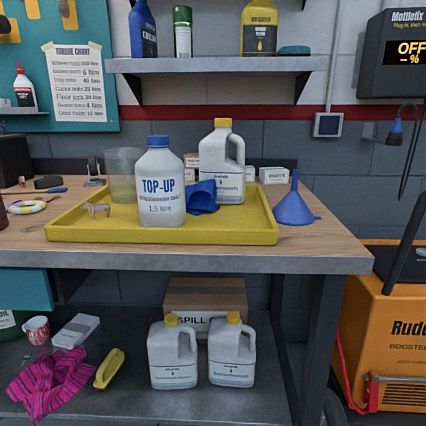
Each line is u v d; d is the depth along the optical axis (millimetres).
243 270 576
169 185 613
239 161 799
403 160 1169
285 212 707
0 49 1075
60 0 975
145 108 1150
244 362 974
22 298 687
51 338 1241
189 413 934
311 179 1215
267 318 1359
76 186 1052
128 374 1072
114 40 1073
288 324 1475
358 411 928
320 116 1088
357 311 922
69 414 933
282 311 1449
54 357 1144
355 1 996
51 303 693
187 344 1037
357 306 922
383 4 981
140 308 1430
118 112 1137
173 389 1015
